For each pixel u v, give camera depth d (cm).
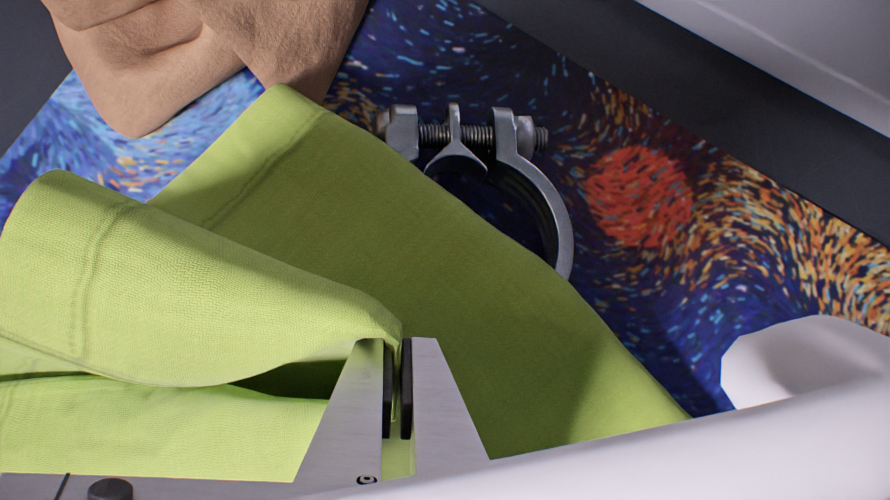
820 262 53.9
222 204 47.8
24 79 52.0
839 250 54.2
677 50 56.2
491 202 52.8
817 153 55.6
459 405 26.6
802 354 7.3
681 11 54.6
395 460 32.1
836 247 54.2
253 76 53.1
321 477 23.5
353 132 48.9
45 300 30.5
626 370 48.6
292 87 50.7
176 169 51.5
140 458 35.4
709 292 52.9
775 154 55.3
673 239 53.4
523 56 55.0
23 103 51.7
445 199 48.6
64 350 31.4
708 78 56.0
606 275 52.5
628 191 53.8
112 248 30.3
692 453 6.4
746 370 8.3
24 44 52.4
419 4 55.1
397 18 54.8
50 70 52.2
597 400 48.5
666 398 49.1
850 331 7.2
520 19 55.7
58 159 51.0
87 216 30.7
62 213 30.7
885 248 54.5
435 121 53.6
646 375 49.0
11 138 51.2
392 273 48.3
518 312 48.1
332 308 29.2
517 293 48.1
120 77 49.7
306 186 48.4
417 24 54.8
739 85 56.1
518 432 48.4
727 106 55.7
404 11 54.9
